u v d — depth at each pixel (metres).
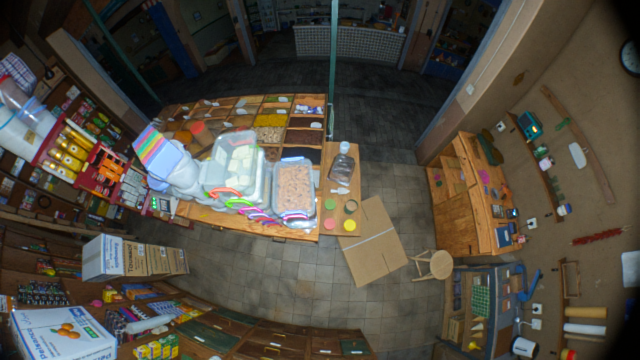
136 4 1.681
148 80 4.025
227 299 1.477
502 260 0.871
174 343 0.609
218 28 4.158
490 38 0.668
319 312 1.396
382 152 2.250
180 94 3.596
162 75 3.958
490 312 0.607
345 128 2.496
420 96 2.871
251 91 3.174
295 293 1.514
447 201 1.468
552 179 0.489
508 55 0.535
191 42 3.172
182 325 0.785
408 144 2.293
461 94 1.165
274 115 1.449
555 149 0.457
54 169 0.364
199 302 1.361
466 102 1.113
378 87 3.001
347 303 1.420
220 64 4.158
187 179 0.636
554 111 0.422
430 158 1.911
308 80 3.201
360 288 1.484
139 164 1.361
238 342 0.838
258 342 0.886
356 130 2.464
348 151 1.364
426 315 1.222
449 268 1.097
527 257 0.610
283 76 3.353
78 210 1.123
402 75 3.257
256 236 1.824
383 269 1.469
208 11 3.412
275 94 1.656
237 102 1.664
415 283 1.425
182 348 0.626
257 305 1.451
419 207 1.836
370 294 1.441
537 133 0.579
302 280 1.578
